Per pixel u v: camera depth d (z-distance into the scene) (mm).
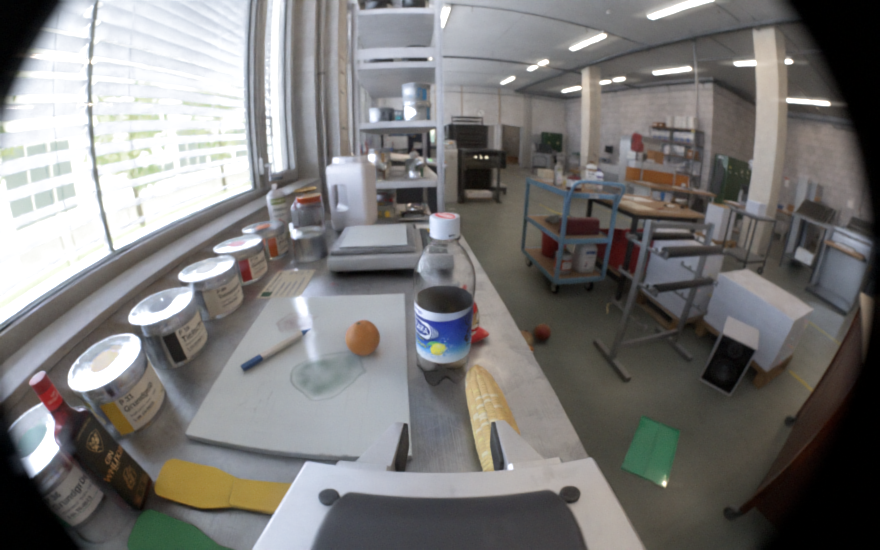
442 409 343
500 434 120
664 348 1613
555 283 2363
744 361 1025
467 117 6424
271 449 261
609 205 2316
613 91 9296
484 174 6282
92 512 111
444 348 348
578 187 2072
